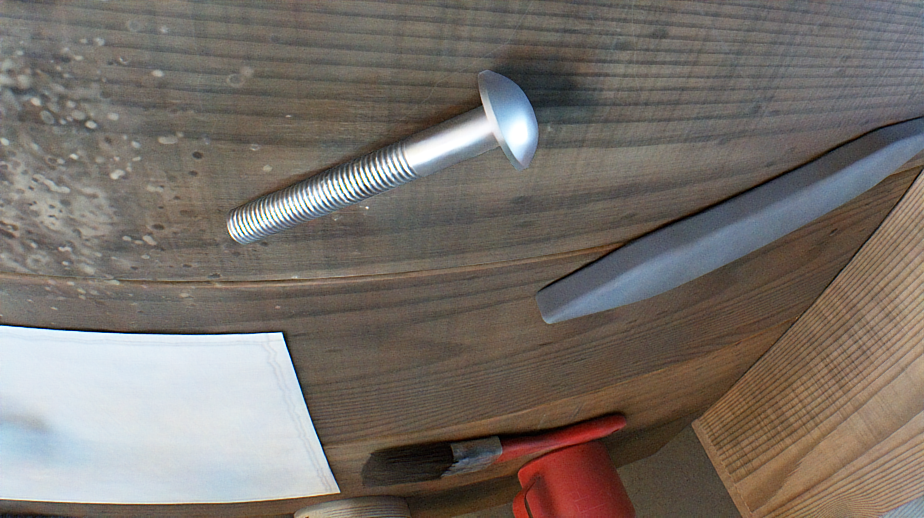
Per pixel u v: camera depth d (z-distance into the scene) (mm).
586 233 181
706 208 207
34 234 87
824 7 169
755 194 208
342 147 119
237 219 107
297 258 131
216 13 89
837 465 383
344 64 108
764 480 454
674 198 192
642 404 349
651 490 487
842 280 418
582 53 135
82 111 83
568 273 191
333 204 111
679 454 535
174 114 95
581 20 130
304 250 131
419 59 116
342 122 115
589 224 178
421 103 122
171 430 151
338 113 114
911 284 361
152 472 164
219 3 89
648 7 136
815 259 309
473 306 179
